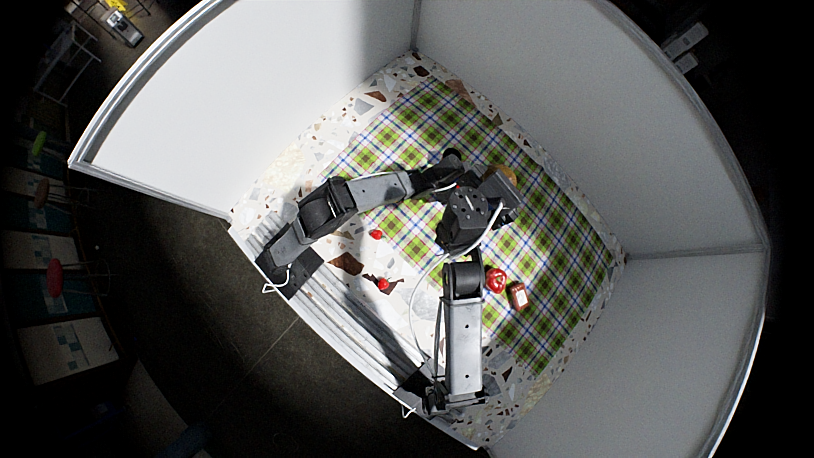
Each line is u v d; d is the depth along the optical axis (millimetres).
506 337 786
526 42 546
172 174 487
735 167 219
